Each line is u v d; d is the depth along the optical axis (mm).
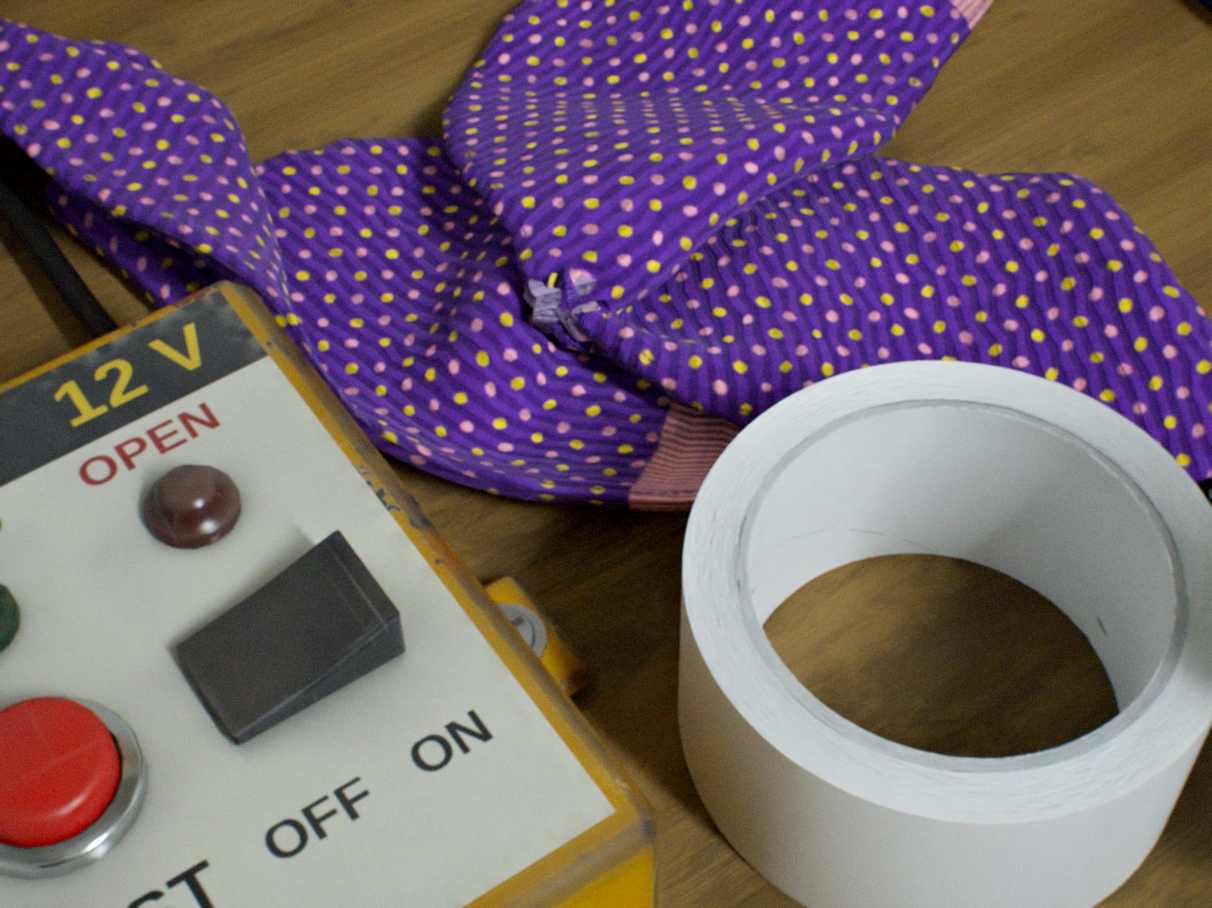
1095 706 388
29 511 343
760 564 378
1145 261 435
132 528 341
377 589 318
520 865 300
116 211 427
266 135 493
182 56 512
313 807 307
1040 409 372
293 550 337
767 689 335
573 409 430
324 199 471
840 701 389
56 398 359
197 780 310
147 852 302
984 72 504
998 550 403
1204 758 380
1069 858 334
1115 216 445
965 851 327
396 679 321
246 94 502
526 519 418
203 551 337
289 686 313
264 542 338
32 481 347
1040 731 385
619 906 314
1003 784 323
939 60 502
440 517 418
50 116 448
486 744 313
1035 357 433
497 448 422
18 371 445
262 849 302
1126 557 370
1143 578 365
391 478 351
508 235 439
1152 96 498
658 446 423
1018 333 437
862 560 410
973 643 397
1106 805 322
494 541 414
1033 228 450
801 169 456
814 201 466
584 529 416
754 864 365
